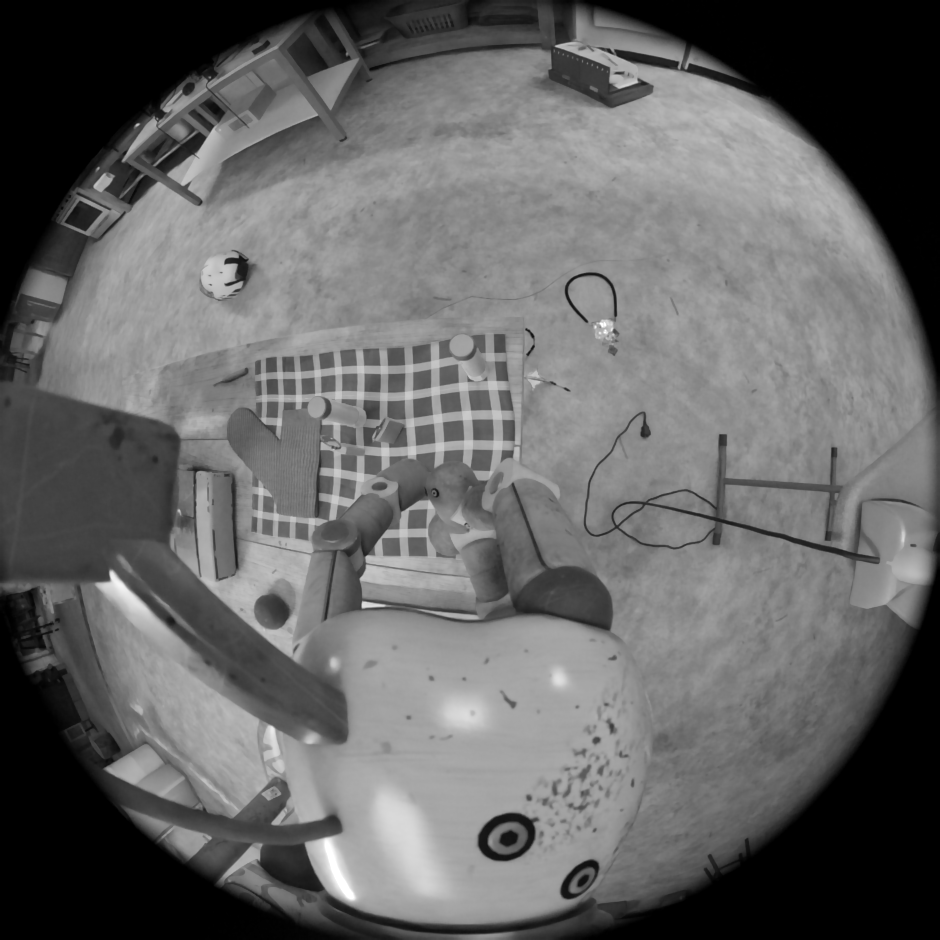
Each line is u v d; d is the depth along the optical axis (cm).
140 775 151.5
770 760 90.0
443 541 14.5
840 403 88.2
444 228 121.1
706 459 103.8
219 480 47.7
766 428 98.1
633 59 95.5
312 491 47.6
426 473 16.4
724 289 99.6
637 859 102.1
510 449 42.9
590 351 111.6
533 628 5.1
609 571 111.2
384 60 119.6
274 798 35.5
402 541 45.7
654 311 106.4
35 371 267.1
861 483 21.7
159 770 168.2
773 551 97.4
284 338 49.6
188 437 54.7
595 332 111.1
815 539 92.4
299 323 134.0
